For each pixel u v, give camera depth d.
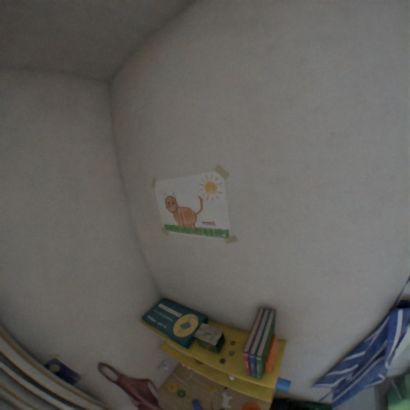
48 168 0.387
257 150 0.333
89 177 0.537
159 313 0.637
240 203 0.391
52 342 0.271
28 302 0.257
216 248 0.472
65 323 0.346
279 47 0.228
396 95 0.135
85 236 0.505
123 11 0.233
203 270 0.533
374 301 0.237
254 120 0.316
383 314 0.219
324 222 0.291
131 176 0.618
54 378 0.171
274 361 0.328
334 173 0.258
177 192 0.494
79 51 0.312
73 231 0.464
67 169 0.454
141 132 0.519
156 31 0.361
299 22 0.179
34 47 0.178
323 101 0.228
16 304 0.217
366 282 0.249
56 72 0.341
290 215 0.331
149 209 0.604
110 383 0.376
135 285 0.673
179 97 0.398
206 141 0.394
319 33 0.171
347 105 0.204
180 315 0.616
